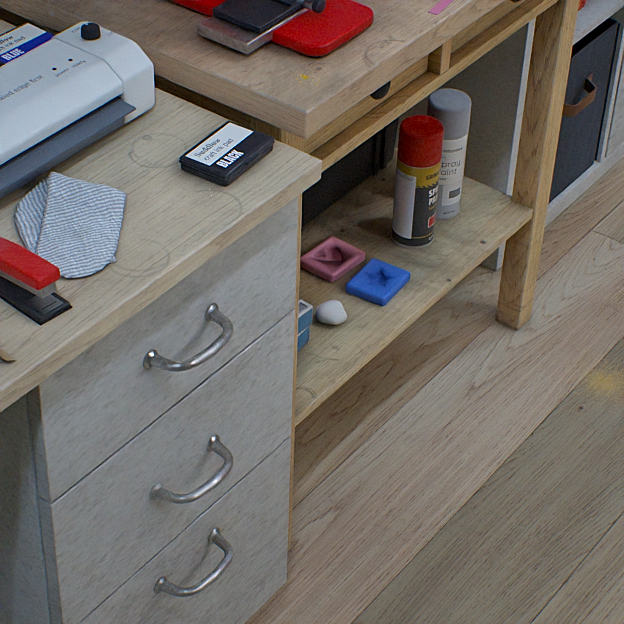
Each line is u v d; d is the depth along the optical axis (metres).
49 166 1.622
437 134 2.268
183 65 1.750
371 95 1.891
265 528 1.977
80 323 1.447
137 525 1.708
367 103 1.939
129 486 1.661
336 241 2.364
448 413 2.466
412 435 2.424
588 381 2.538
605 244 2.832
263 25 1.751
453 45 2.067
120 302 1.473
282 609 2.146
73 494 1.577
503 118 2.578
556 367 2.562
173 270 1.522
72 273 1.496
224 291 1.659
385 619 2.139
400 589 2.182
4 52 1.790
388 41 1.796
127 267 1.515
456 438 2.422
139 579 1.761
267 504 1.954
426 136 2.262
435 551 2.239
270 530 1.991
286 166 1.661
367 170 2.509
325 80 1.723
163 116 1.729
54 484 1.542
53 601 1.651
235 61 1.748
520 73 2.511
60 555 1.604
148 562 1.765
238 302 1.693
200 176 1.635
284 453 1.935
